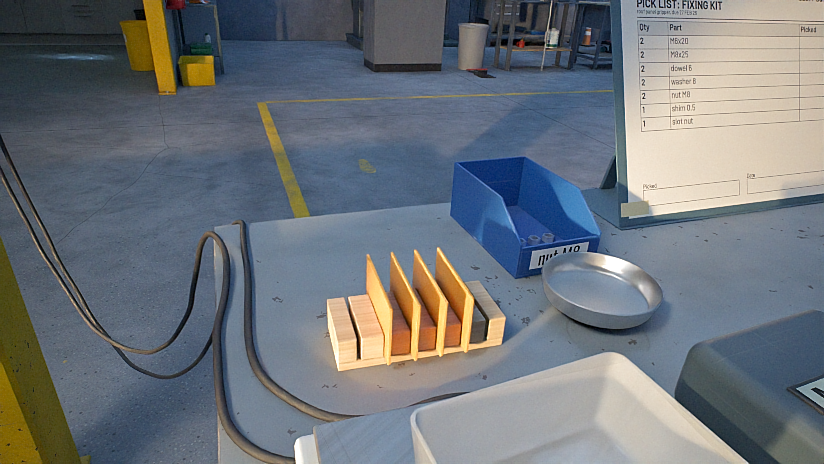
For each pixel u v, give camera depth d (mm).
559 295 467
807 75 761
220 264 549
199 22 7096
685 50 683
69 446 1197
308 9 8447
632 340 466
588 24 7355
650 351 454
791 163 763
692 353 313
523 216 687
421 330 419
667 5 668
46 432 1080
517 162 685
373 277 435
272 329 457
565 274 537
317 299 501
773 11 729
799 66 754
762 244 652
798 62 753
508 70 6886
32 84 4966
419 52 6447
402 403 386
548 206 649
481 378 414
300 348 436
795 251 639
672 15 672
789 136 758
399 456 256
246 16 8190
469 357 436
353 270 551
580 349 452
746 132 730
